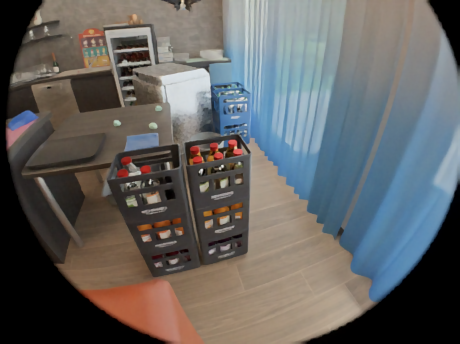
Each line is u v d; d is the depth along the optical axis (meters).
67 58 2.882
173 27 3.210
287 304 1.009
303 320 0.919
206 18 3.304
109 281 1.090
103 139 1.191
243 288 1.103
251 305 1.014
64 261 1.143
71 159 1.012
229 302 1.031
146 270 1.185
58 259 1.096
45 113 1.340
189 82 2.117
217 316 0.960
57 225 1.212
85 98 2.714
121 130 1.362
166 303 0.301
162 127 1.398
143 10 2.961
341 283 1.089
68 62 2.912
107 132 1.336
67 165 0.992
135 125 1.431
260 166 2.172
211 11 3.278
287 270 1.195
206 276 1.169
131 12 2.919
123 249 1.307
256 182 1.948
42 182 1.004
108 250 1.288
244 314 0.970
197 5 3.172
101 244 1.325
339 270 1.166
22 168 0.972
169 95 1.995
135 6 2.900
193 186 0.909
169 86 1.964
